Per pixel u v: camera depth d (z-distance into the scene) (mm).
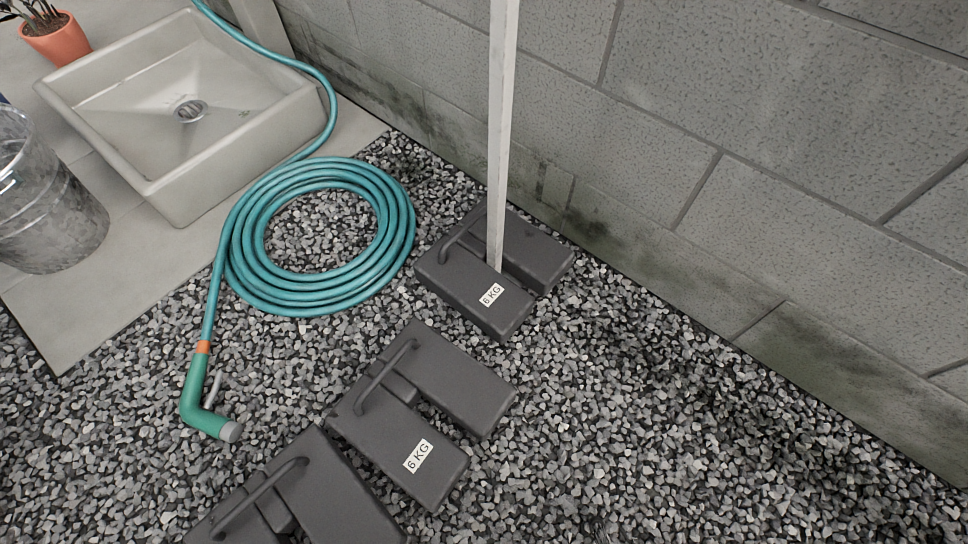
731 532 726
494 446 791
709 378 850
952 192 474
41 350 890
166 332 914
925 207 499
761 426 808
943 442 699
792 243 639
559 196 921
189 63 1270
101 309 934
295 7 1109
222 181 1040
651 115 655
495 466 775
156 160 1083
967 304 539
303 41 1198
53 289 959
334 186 1077
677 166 680
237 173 1059
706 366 861
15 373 873
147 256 998
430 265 902
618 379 854
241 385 854
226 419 791
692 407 817
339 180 1094
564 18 638
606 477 764
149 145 1109
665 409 820
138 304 939
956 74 411
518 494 752
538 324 909
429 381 788
